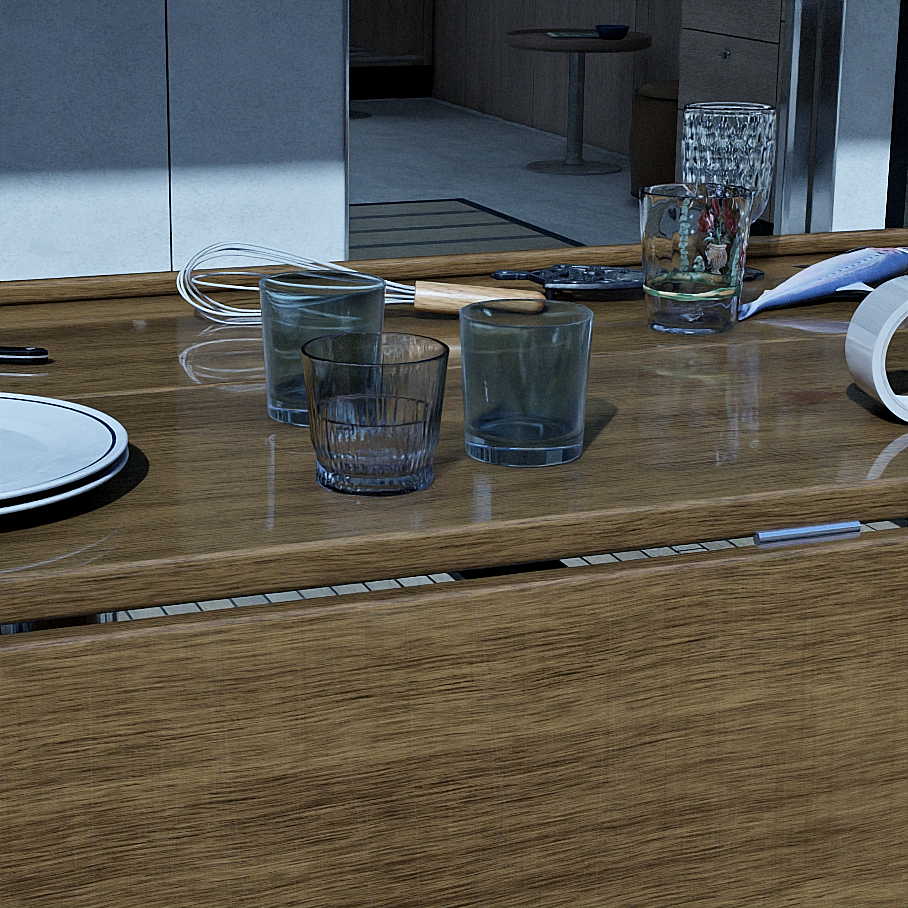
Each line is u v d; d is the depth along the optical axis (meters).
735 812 1.274
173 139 3.421
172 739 1.126
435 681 1.177
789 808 1.288
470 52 9.209
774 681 1.263
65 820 1.114
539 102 8.585
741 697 1.257
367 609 1.152
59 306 1.780
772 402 1.474
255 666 1.134
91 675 1.101
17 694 1.088
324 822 1.171
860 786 1.305
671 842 1.261
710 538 1.257
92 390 1.481
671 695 1.238
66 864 1.119
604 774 1.233
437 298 1.715
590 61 8.114
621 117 7.912
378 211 6.610
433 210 6.643
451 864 1.208
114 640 1.101
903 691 1.301
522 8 8.657
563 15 8.301
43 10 3.291
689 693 1.242
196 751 1.133
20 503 1.166
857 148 3.905
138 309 1.770
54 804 1.109
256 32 3.426
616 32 7.334
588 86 8.150
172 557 1.135
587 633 1.207
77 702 1.101
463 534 1.194
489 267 1.934
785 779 1.282
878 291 1.428
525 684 1.199
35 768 1.101
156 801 1.131
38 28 3.295
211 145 3.447
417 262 1.907
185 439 1.360
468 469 1.303
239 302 1.803
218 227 3.488
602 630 1.210
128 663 1.107
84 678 1.100
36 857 1.112
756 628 1.249
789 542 1.264
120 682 1.107
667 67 7.539
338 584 1.174
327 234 3.562
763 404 1.468
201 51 3.401
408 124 8.768
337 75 3.496
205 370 1.545
